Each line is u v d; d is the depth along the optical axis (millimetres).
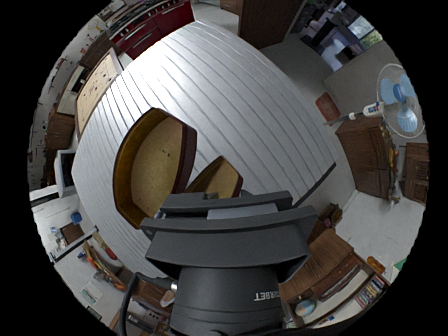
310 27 1005
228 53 464
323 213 1267
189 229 55
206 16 1024
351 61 501
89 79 520
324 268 649
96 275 453
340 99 1079
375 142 621
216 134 503
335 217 1163
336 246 742
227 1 717
